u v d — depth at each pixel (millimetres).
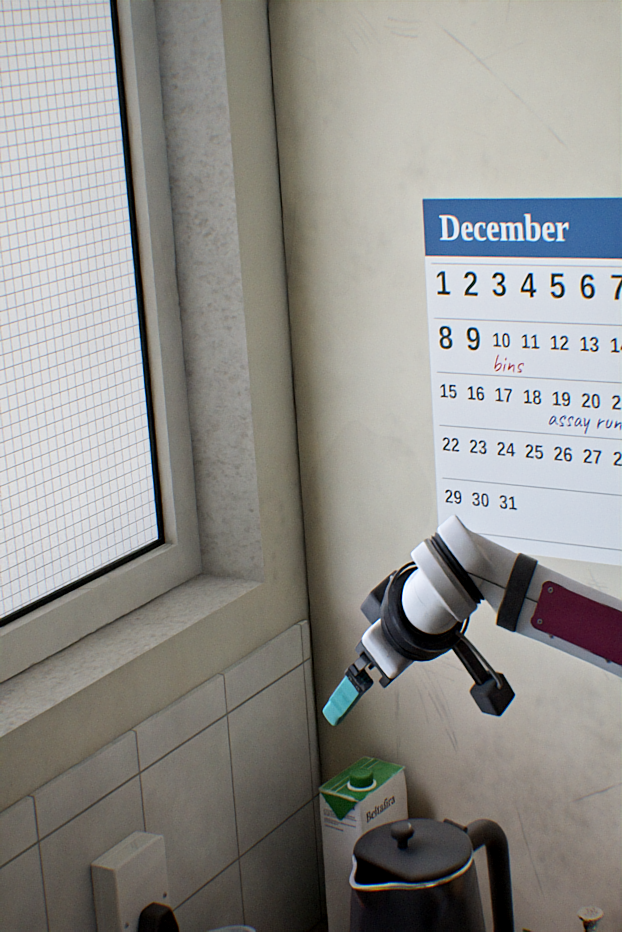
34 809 1533
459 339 1726
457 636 1321
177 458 1832
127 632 1728
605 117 1585
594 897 1790
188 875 1742
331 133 1756
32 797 1530
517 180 1650
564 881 1807
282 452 1853
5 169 1609
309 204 1792
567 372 1666
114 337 1762
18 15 1609
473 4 1633
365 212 1755
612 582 1692
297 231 1808
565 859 1800
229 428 1819
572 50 1588
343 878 1841
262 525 1830
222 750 1778
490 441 1733
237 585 1838
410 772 1889
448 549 1236
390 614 1311
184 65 1743
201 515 1869
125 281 1771
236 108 1736
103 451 1760
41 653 1668
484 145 1661
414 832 1649
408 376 1771
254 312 1789
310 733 1924
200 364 1821
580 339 1650
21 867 1524
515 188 1653
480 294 1701
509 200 1659
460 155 1678
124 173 1757
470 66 1650
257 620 1834
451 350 1734
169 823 1708
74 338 1709
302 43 1751
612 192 1598
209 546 1873
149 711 1683
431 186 1705
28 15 1620
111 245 1748
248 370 1787
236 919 1823
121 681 1642
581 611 1222
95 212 1723
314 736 1931
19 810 1516
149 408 1813
